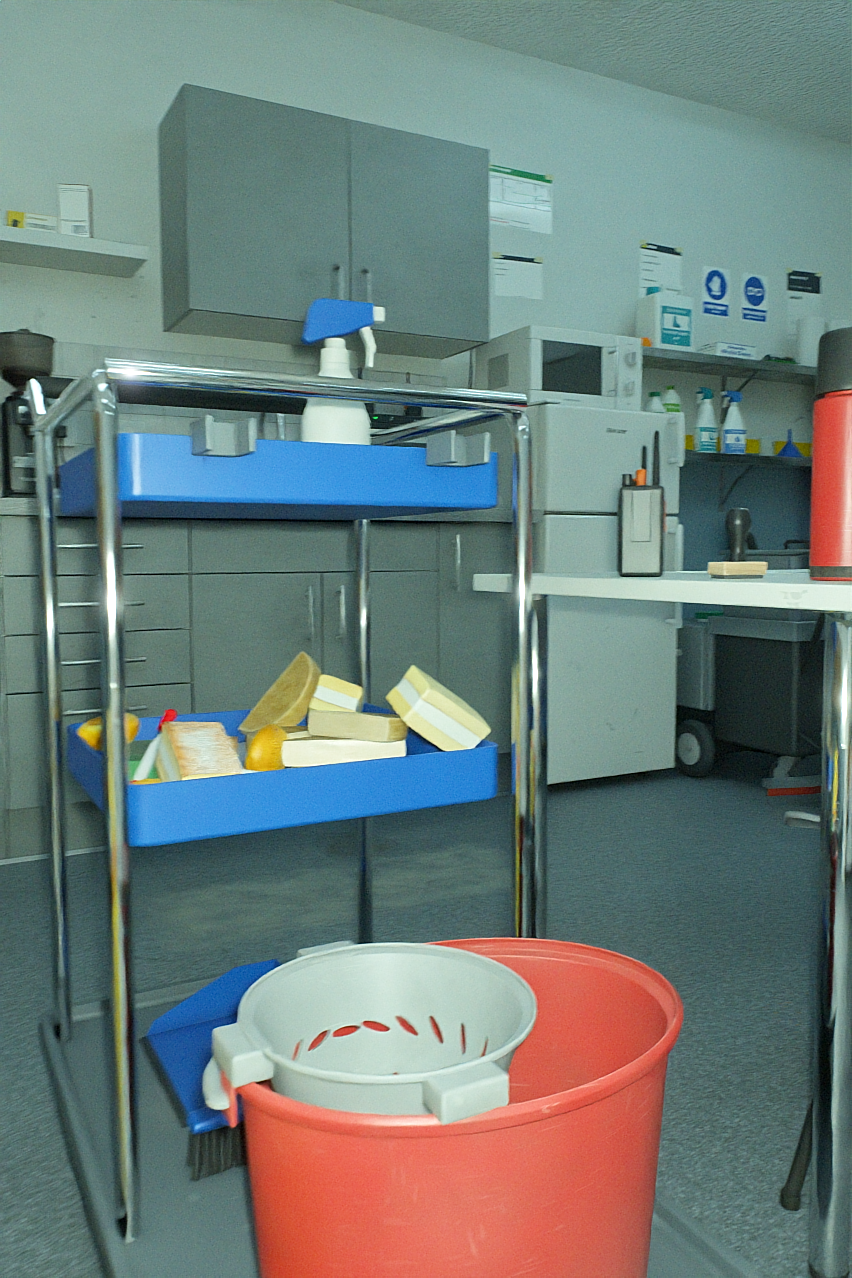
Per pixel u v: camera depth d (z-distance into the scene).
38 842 2.523
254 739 1.109
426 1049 0.823
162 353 3.085
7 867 2.461
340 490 0.980
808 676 3.095
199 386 0.888
